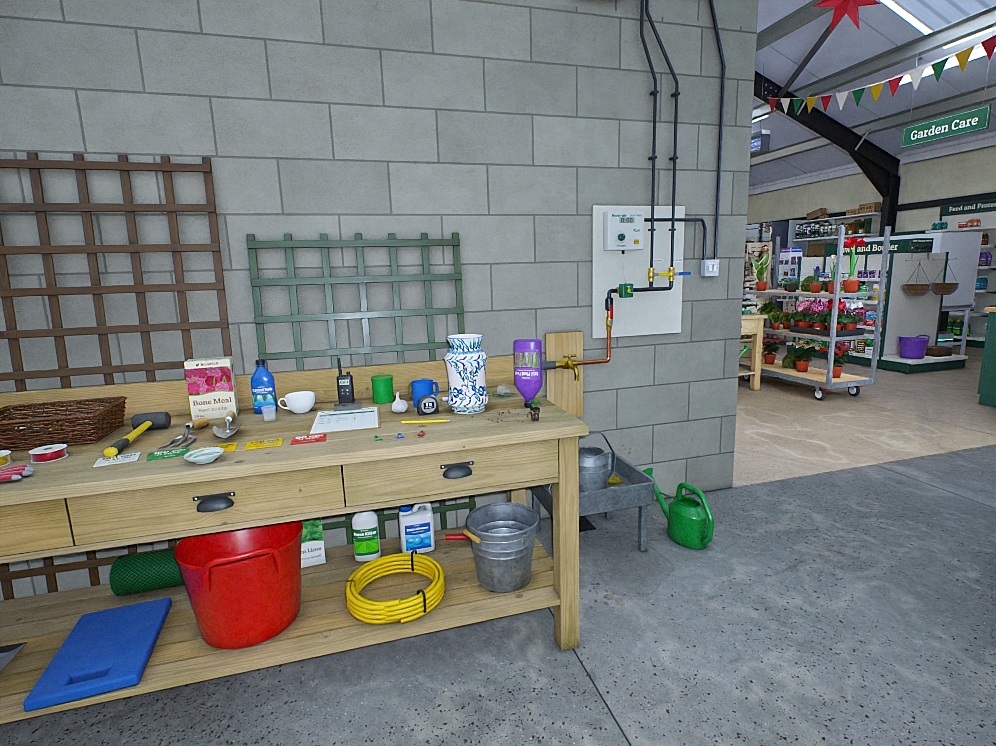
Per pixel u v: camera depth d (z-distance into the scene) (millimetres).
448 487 1628
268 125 2171
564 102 2497
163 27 2017
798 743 1472
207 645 1640
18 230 1999
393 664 1814
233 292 2241
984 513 2766
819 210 10598
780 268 8690
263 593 1603
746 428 4321
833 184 10466
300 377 2070
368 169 2307
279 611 1661
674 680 1709
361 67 2231
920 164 8864
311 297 2331
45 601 1892
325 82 2203
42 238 1995
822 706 1592
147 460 1476
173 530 1426
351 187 2300
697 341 2933
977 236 6810
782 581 2225
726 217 2850
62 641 1678
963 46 6483
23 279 2029
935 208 8694
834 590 2153
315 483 1511
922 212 8894
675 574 2298
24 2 1892
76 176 2006
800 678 1702
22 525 1324
